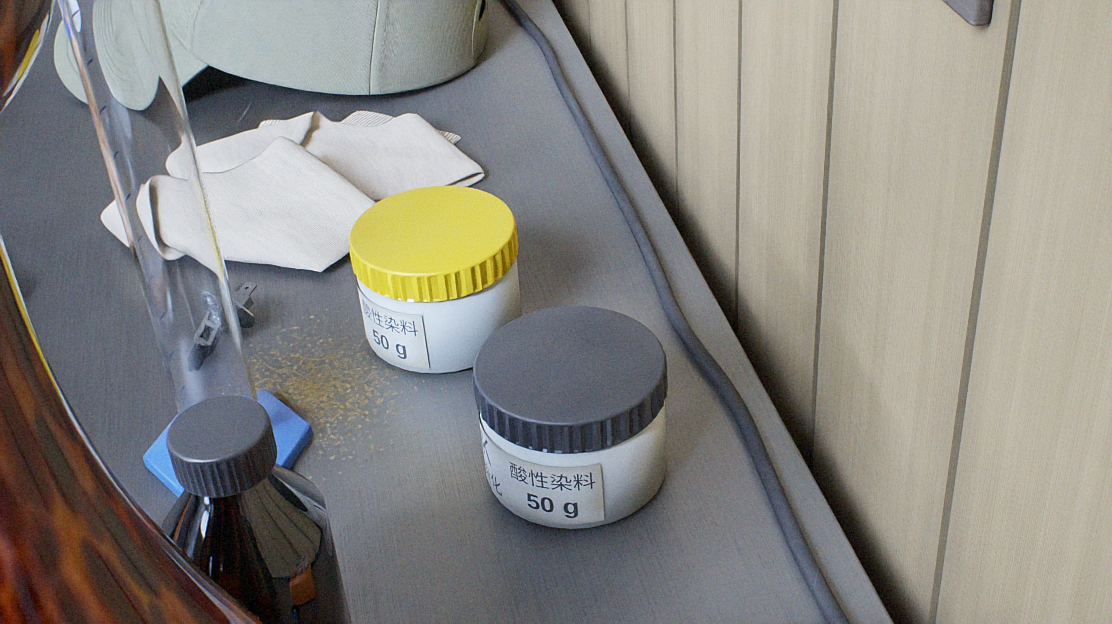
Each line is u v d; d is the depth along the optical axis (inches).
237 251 25.65
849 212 19.35
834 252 20.24
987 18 14.27
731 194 25.07
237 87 32.19
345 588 19.18
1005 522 16.13
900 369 18.51
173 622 11.82
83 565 11.01
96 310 25.09
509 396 19.06
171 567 12.06
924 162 16.59
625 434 18.89
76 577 10.97
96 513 11.14
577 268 25.25
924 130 16.43
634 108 31.73
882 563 20.57
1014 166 14.40
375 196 27.24
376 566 19.48
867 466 20.47
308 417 22.25
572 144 29.02
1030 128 13.93
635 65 30.85
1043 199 13.92
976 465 16.65
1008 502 15.96
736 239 25.34
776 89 21.53
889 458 19.51
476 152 28.99
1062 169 13.45
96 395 23.05
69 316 24.99
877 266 18.67
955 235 16.10
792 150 21.29
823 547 19.26
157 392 23.02
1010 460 15.71
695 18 25.36
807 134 20.49
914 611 19.61
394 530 20.04
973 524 17.05
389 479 20.94
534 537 19.76
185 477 15.31
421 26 30.45
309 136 29.13
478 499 20.46
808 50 19.82
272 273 25.73
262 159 26.65
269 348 23.83
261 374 23.25
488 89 31.33
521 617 18.56
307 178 26.37
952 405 17.04
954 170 15.82
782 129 21.59
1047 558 15.24
